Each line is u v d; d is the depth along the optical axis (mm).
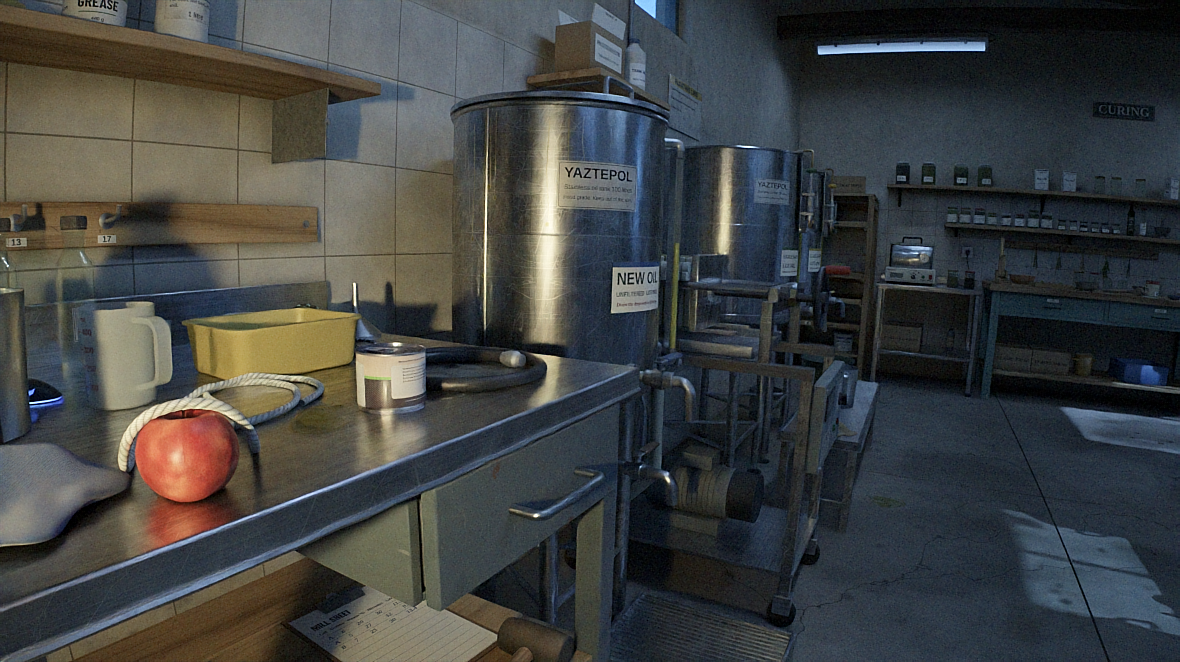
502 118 1172
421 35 1409
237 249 1072
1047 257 4478
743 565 1681
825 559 2032
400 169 1408
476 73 1599
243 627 938
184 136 952
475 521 599
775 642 1383
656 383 1238
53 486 346
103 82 815
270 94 1041
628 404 1559
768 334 1581
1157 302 3575
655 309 1352
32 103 726
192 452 380
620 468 1389
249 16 1020
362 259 1339
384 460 503
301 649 902
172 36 736
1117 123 4069
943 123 4754
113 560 307
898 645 1532
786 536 1613
